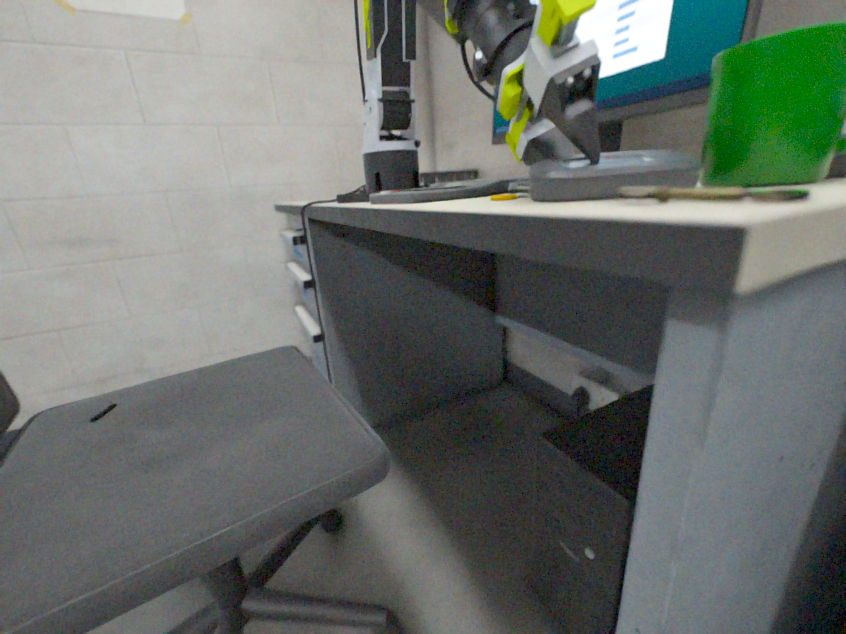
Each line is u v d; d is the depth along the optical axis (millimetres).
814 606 492
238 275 1394
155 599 757
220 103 1232
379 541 848
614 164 251
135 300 1271
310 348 1489
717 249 127
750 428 221
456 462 1072
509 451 1101
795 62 229
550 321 1093
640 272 153
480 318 1316
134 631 703
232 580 602
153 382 659
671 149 774
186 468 445
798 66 229
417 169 616
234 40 1205
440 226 292
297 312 1328
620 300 872
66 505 386
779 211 130
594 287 930
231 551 363
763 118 246
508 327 1399
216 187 1289
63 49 1041
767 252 130
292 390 588
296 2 1252
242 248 1376
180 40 1146
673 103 596
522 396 1376
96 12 1051
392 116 565
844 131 421
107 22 1066
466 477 1015
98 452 471
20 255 1113
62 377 1236
